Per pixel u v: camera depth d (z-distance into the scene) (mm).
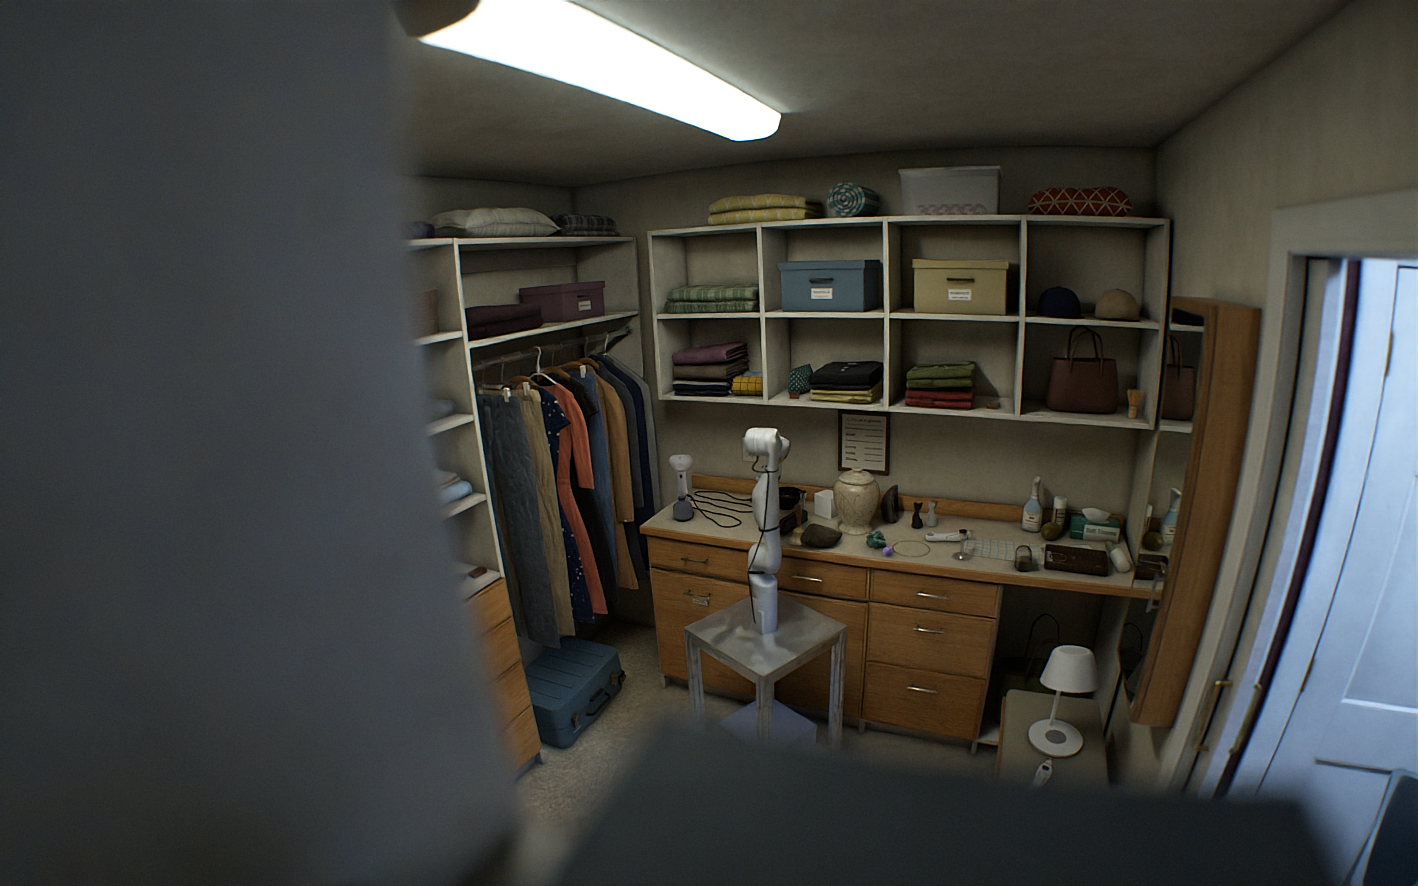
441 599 239
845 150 2394
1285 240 953
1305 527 1119
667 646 2963
